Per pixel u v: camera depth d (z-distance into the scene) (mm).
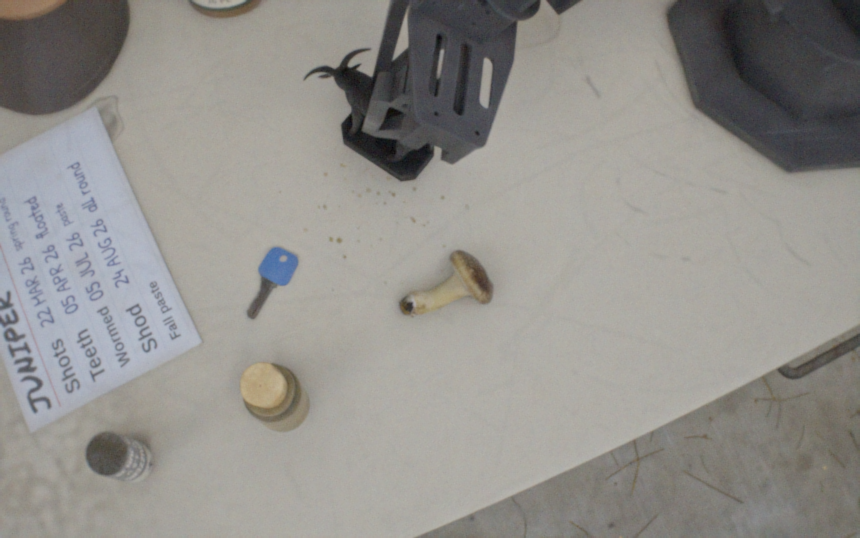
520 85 563
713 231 525
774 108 546
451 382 486
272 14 583
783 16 489
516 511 1313
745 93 550
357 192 531
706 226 526
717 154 546
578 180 537
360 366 488
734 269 515
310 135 546
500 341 495
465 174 537
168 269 509
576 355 493
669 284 511
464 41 398
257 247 515
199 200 527
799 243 523
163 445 468
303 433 473
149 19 581
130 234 515
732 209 531
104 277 504
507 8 370
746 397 1387
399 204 528
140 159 537
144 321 494
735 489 1327
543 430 476
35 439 467
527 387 485
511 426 476
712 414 1376
